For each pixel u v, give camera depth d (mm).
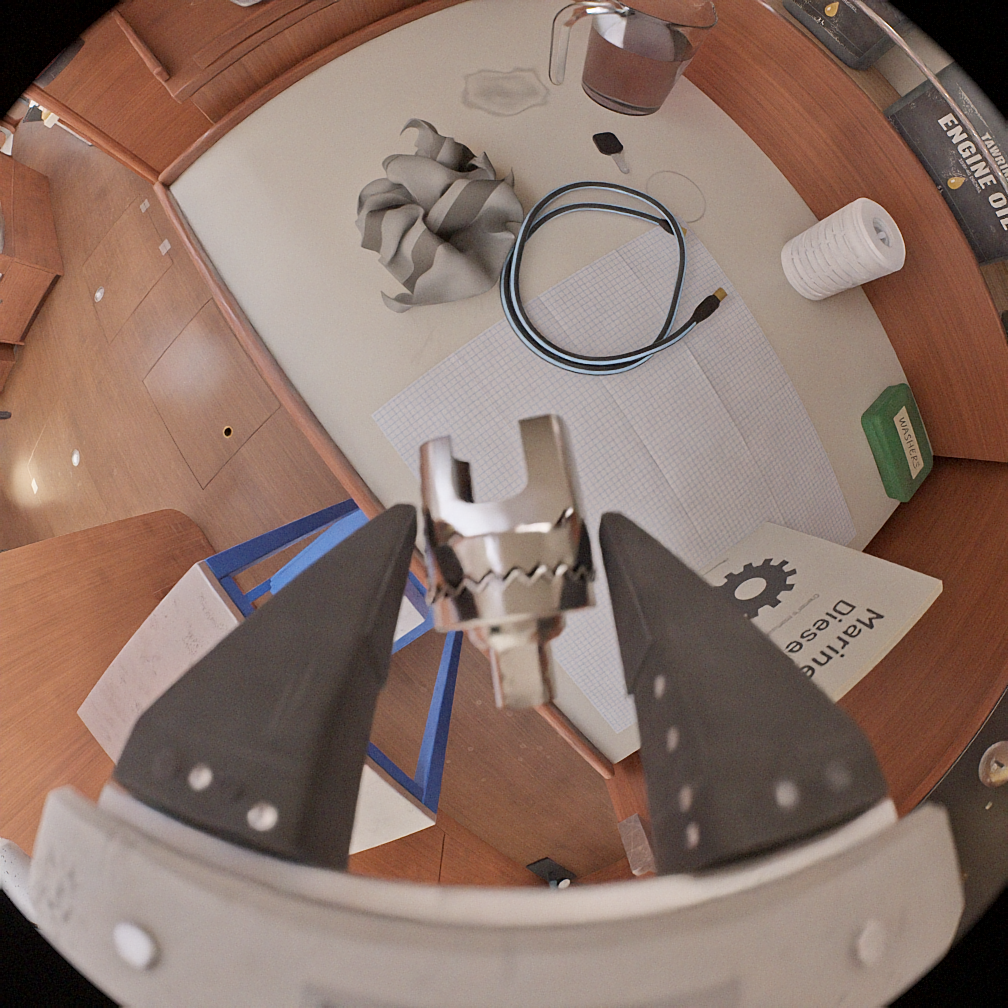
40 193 842
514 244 322
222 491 1200
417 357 341
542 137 313
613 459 355
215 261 320
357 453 350
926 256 220
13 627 409
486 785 1359
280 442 1187
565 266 333
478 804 1373
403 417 346
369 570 85
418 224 285
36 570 529
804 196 314
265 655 61
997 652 167
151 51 162
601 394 347
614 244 330
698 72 275
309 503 1213
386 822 395
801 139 253
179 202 305
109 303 1084
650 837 282
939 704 193
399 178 281
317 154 308
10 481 1153
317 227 321
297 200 315
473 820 1386
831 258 260
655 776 61
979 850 64
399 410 345
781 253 326
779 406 351
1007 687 124
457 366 342
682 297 337
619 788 383
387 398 345
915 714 209
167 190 294
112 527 830
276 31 209
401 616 1003
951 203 164
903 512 388
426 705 1307
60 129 826
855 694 279
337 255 326
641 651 75
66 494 1178
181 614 357
